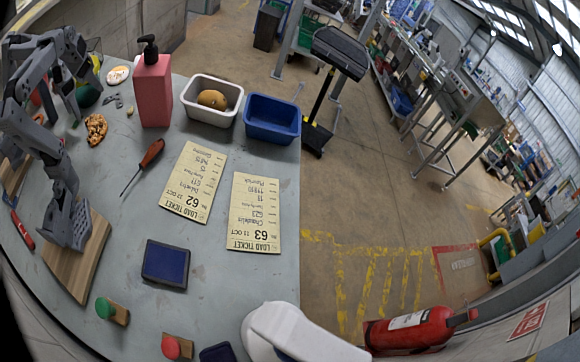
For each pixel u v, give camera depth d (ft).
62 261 0.326
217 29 7.589
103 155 0.832
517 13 22.305
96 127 0.838
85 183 0.663
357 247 4.718
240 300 0.902
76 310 0.292
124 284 0.590
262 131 1.515
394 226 5.670
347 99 8.754
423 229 6.167
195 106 1.267
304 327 0.342
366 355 0.338
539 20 17.297
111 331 0.402
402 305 4.202
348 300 3.816
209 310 0.790
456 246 6.455
